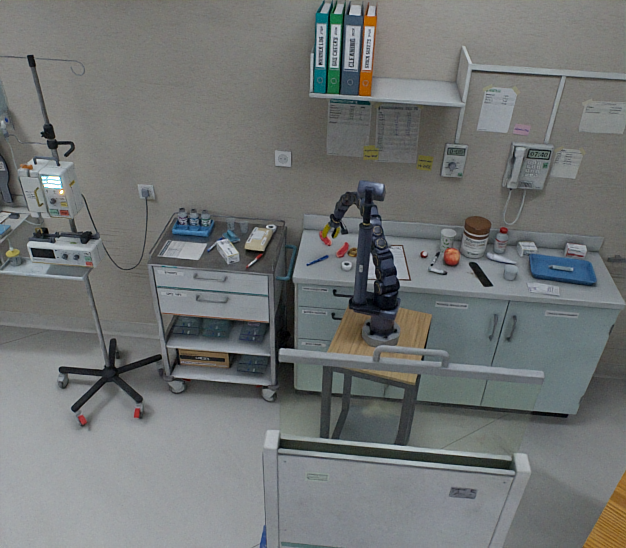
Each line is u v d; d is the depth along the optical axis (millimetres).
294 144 2943
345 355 1548
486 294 2804
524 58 2613
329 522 1942
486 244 3018
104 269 3509
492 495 1784
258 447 3116
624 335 3469
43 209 2556
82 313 3732
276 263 2895
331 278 2842
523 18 2518
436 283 2843
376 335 2483
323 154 2961
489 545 1942
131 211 3255
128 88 2846
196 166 3060
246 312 2979
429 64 2662
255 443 3136
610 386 3587
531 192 2986
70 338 3745
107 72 2809
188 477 2950
